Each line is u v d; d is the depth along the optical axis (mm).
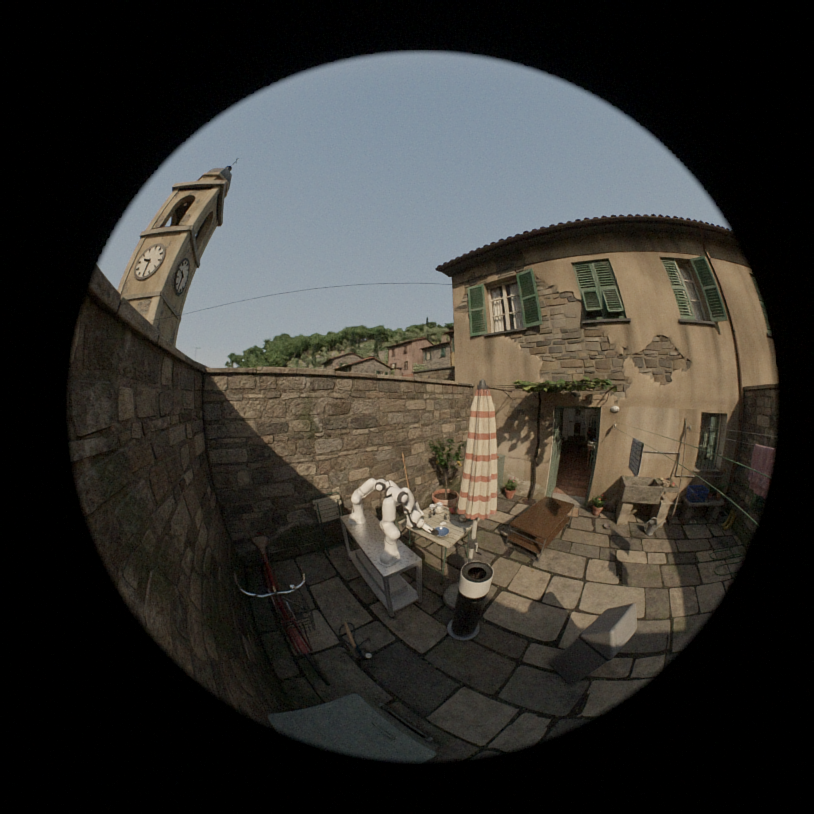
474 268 4640
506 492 4046
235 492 1580
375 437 3019
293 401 2158
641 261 1693
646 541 1371
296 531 2081
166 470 495
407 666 731
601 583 1173
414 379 3523
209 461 1381
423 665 747
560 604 1158
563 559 1867
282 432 2062
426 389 3786
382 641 1003
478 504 1424
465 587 1058
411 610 1440
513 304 4319
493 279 4306
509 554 2264
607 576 1226
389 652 879
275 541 1846
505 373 4318
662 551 969
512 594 1526
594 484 2912
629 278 2037
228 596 622
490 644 915
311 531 2243
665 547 986
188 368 929
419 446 3688
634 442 1295
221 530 1217
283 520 1975
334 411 2550
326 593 1516
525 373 3990
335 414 2564
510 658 696
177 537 379
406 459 3473
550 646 679
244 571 1363
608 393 2528
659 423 1976
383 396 3110
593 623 487
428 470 3868
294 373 2124
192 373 1020
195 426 1099
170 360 589
